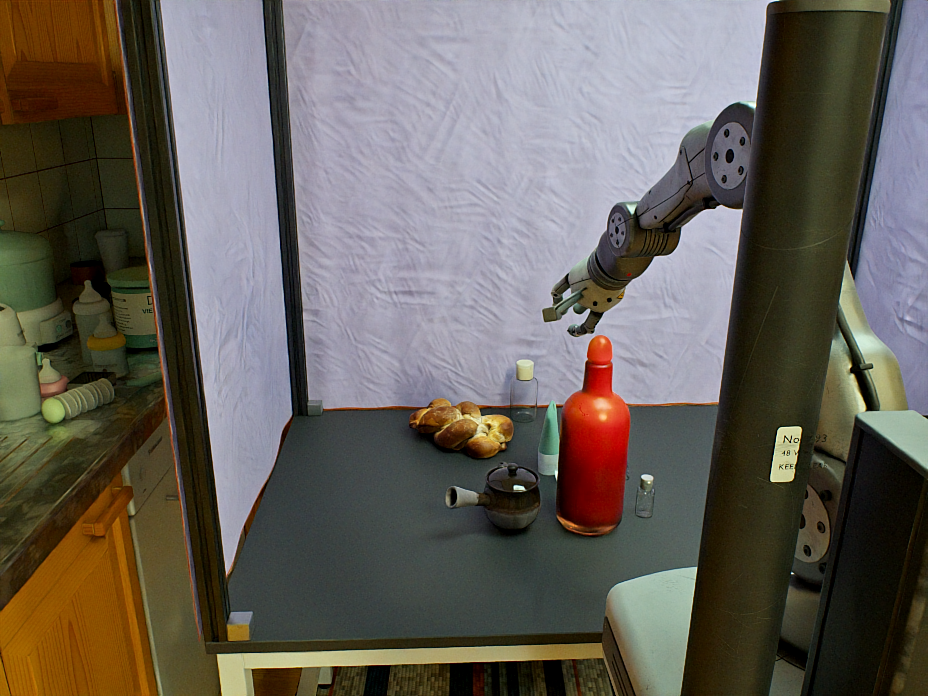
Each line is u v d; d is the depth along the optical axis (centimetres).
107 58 175.8
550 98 150.7
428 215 157.2
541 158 154.5
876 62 34.0
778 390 38.6
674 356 170.7
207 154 105.9
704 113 153.6
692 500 134.7
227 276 115.8
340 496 135.0
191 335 86.1
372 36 145.4
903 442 39.1
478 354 168.5
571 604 107.6
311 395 169.4
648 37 148.2
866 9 32.7
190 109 97.8
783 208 36.0
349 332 164.9
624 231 83.5
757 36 149.2
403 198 156.0
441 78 148.5
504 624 103.6
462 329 166.1
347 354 166.6
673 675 56.4
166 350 86.0
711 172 65.8
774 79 35.1
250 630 99.9
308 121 149.8
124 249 222.1
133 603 128.9
